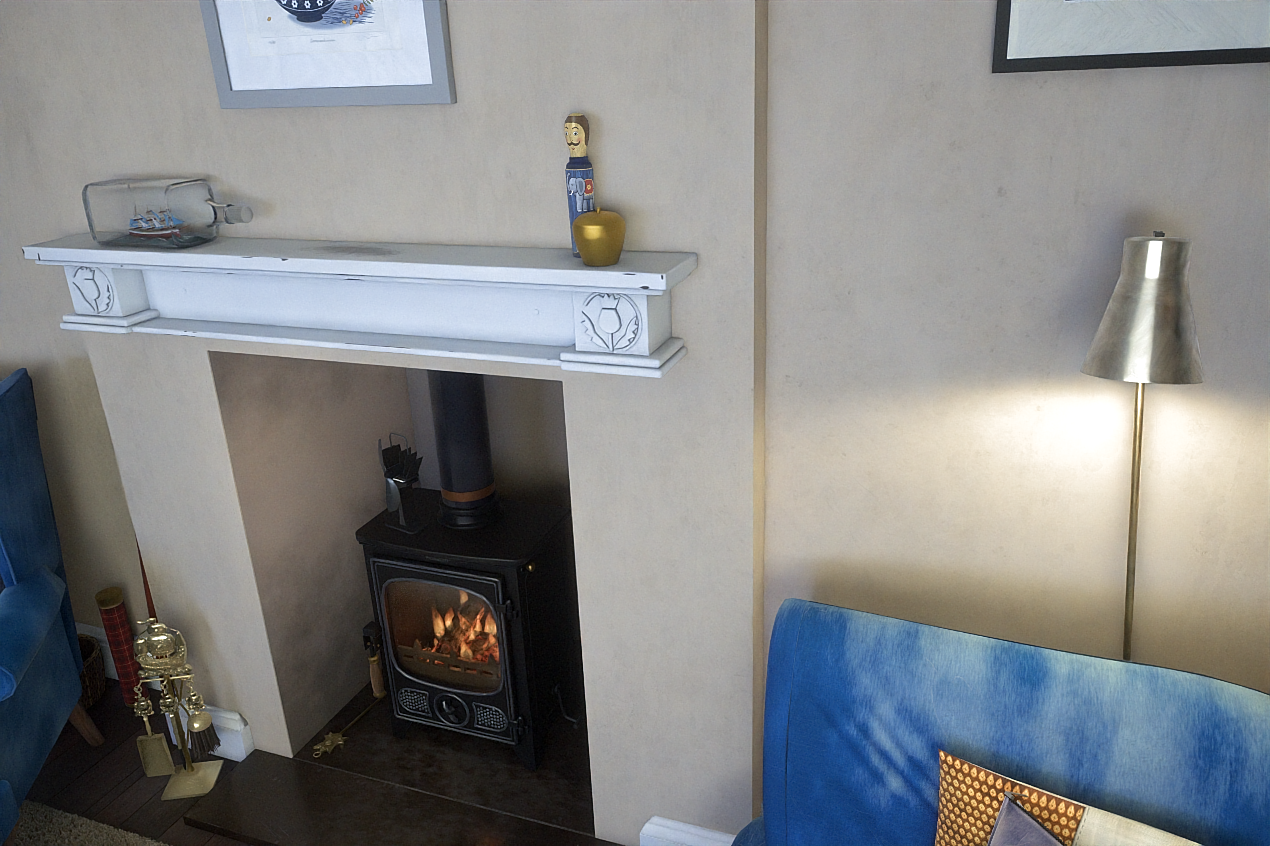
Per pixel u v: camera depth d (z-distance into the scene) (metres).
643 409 1.845
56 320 2.579
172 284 2.092
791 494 1.897
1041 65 1.466
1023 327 1.632
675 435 1.840
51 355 2.634
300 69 1.830
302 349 2.092
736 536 1.871
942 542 1.820
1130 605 1.591
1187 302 1.290
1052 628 1.803
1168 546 1.675
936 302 1.668
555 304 1.775
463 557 2.308
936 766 1.502
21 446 2.314
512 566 2.292
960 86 1.537
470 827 2.344
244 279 2.016
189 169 2.028
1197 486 1.623
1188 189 1.475
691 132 1.624
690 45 1.575
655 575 1.971
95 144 2.095
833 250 1.700
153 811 2.479
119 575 2.868
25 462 2.337
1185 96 1.434
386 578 2.432
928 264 1.651
